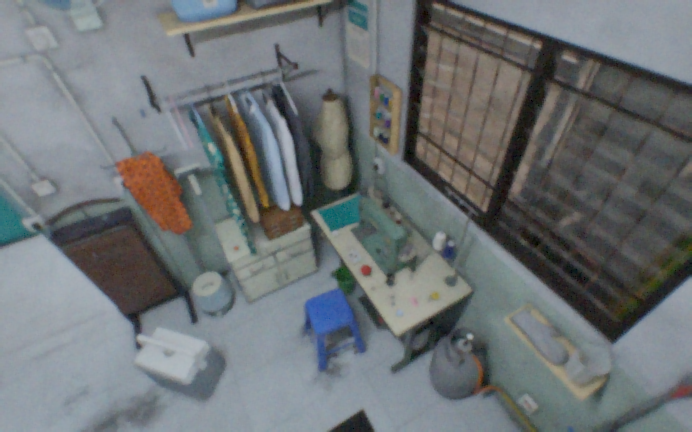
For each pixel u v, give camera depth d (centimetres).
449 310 241.2
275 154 194.5
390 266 208.2
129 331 274.3
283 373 246.5
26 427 229.9
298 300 286.6
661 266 175.8
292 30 209.2
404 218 241.3
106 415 232.7
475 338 224.3
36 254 334.5
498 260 174.6
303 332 267.1
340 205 252.9
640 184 204.4
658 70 89.7
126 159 188.3
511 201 167.1
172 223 220.2
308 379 242.8
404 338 253.3
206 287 263.7
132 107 192.6
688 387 107.1
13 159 180.5
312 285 296.0
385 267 212.1
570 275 273.9
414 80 182.7
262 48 207.1
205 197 250.9
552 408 181.6
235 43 198.3
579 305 144.4
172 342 224.6
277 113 188.6
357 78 231.2
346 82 247.5
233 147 180.1
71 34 161.8
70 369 255.4
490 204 167.3
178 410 232.8
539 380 182.3
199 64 195.8
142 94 191.1
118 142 200.1
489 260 181.0
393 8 172.2
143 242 232.1
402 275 208.9
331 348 257.4
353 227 237.8
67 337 273.1
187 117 210.4
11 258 332.4
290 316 276.9
